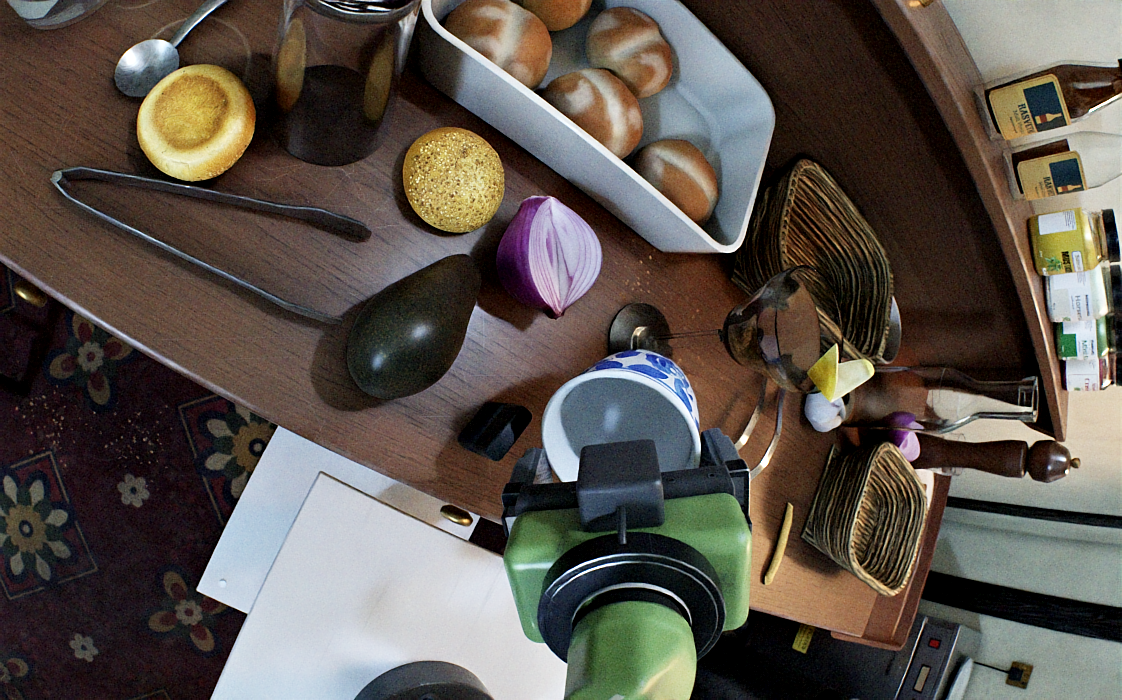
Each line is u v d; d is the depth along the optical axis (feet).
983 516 4.508
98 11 0.665
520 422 0.961
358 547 1.482
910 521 1.903
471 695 1.493
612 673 0.407
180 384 3.059
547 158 1.159
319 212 0.884
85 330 2.695
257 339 0.887
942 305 1.850
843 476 1.670
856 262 1.737
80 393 2.669
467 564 1.662
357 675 1.449
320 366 0.949
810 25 1.096
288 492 3.391
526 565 0.574
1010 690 3.554
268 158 0.892
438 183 0.967
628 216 1.255
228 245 0.857
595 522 0.583
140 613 2.780
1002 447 1.679
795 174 1.359
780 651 5.007
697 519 0.577
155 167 0.776
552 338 1.212
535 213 1.001
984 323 1.785
